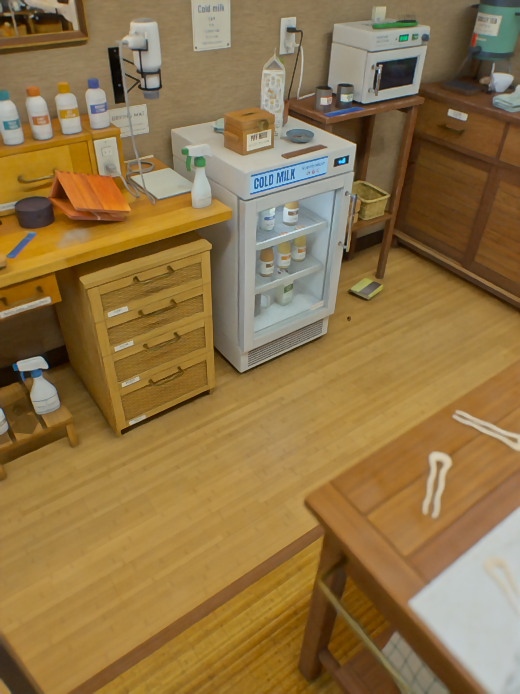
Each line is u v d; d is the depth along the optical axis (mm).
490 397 1046
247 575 1502
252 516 1649
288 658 1339
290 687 1288
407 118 2228
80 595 1448
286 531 1612
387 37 1922
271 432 1915
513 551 790
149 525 1617
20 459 1796
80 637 1364
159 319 1675
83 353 1832
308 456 1835
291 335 2173
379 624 1407
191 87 1864
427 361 2237
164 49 1739
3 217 1524
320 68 2143
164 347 1754
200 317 1769
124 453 1826
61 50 1564
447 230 2661
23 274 1317
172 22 1707
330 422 1959
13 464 1779
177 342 1777
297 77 2101
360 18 2125
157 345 1731
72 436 1811
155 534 1594
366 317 2468
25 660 1319
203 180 1556
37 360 1637
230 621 1405
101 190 1482
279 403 2028
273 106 1728
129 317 1593
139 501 1681
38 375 1660
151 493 1705
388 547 794
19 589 1456
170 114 1873
